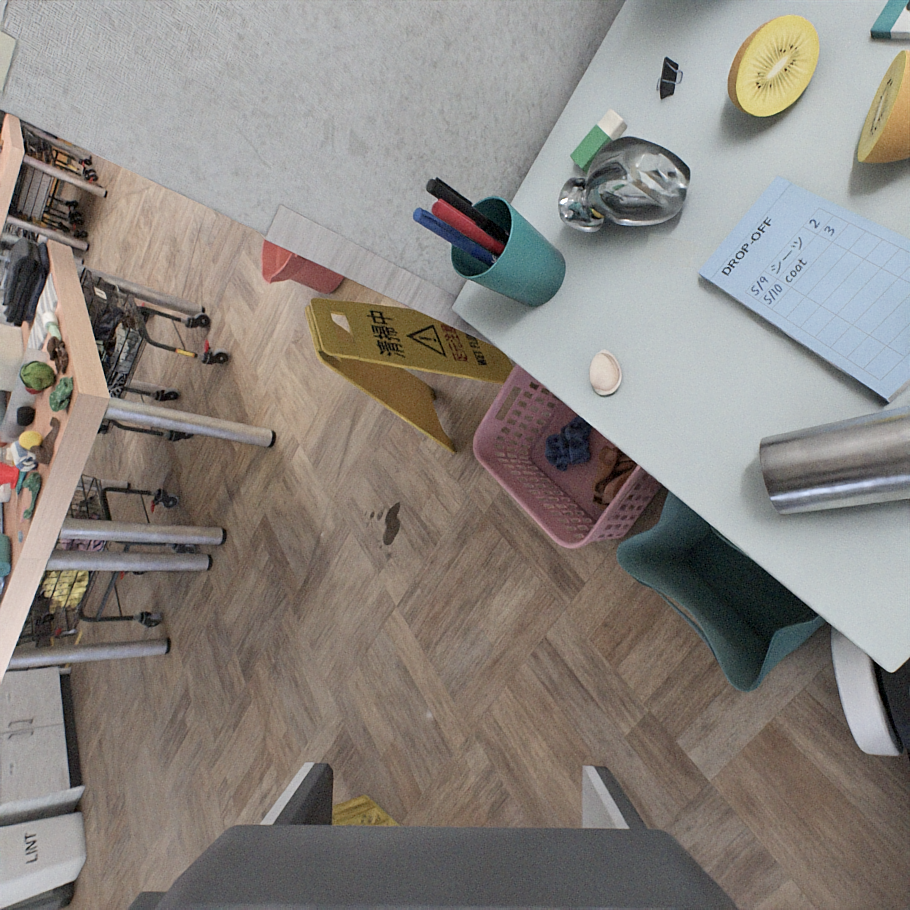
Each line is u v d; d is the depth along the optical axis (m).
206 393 3.155
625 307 0.455
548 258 0.478
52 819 3.317
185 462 3.202
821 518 0.341
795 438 0.320
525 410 1.449
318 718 2.015
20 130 5.585
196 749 2.586
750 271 0.382
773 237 0.375
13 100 0.340
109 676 3.480
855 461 0.294
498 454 1.641
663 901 0.097
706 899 0.099
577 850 0.110
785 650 0.921
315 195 0.468
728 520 0.377
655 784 1.202
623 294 0.458
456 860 0.106
